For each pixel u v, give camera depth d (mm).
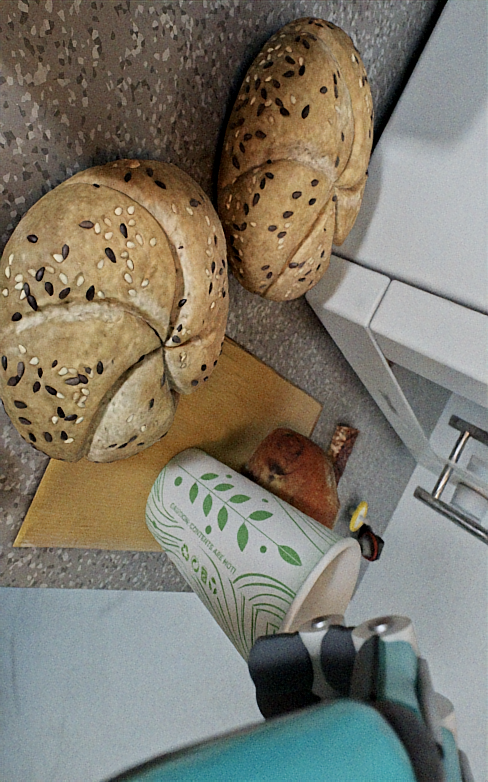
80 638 1009
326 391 438
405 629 73
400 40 331
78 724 963
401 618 77
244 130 222
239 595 247
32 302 165
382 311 297
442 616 722
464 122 302
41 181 189
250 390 343
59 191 172
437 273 287
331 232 250
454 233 288
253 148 222
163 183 185
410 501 779
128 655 948
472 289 276
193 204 192
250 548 251
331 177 244
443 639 715
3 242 186
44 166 188
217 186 244
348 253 319
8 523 233
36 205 173
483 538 522
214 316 208
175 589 365
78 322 169
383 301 299
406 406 424
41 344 167
